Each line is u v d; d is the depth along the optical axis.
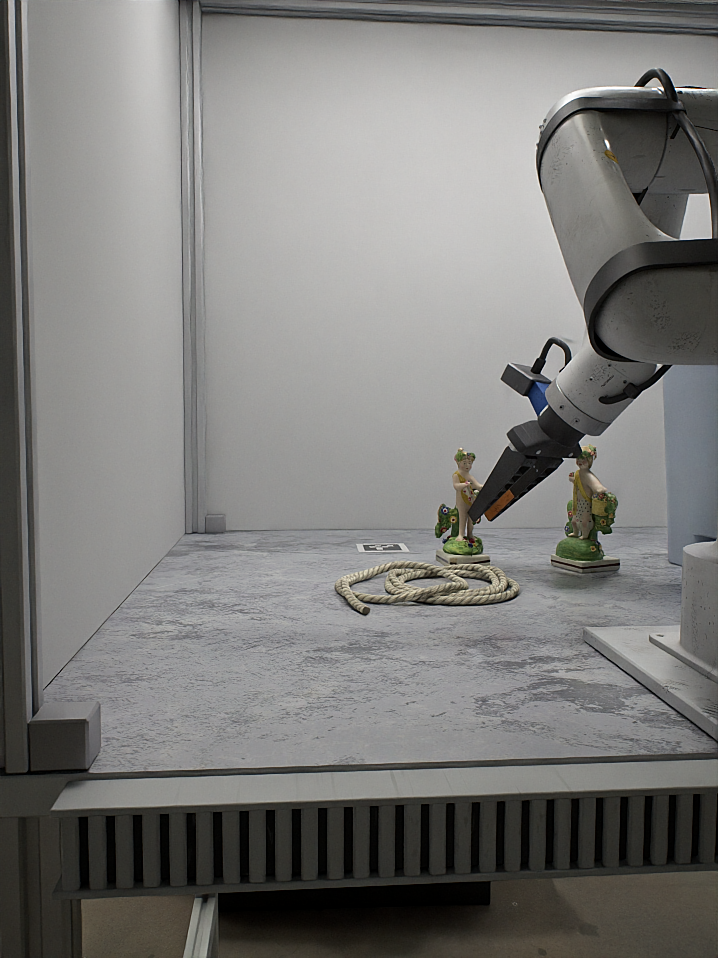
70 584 0.575
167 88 1.040
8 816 0.391
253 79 1.195
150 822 0.367
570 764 0.411
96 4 0.657
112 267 0.714
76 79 0.595
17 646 0.386
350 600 0.737
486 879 0.381
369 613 0.716
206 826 0.369
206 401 1.222
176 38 1.124
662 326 0.483
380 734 0.442
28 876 0.412
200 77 1.164
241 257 1.212
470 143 1.228
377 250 1.228
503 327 1.252
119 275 0.743
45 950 0.407
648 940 1.455
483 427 1.260
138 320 0.836
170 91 1.066
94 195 0.649
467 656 0.587
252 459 1.234
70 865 0.365
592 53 1.234
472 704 0.489
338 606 0.742
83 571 0.611
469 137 1.227
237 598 0.774
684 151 0.606
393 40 1.208
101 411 0.671
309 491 1.244
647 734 0.443
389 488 1.254
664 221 0.717
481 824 0.380
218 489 1.233
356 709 0.480
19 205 0.390
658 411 1.281
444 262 1.237
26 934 0.410
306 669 0.556
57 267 0.545
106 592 0.688
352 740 0.433
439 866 0.379
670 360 0.507
